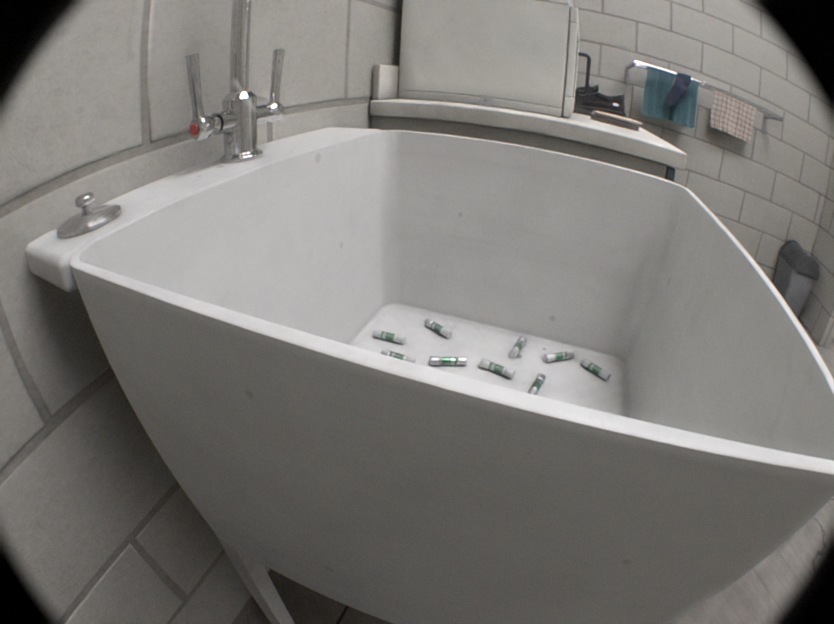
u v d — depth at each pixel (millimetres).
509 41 723
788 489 105
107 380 393
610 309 651
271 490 242
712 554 138
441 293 752
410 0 736
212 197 354
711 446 113
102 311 217
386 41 789
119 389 412
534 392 588
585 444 130
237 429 213
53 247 238
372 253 702
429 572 229
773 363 210
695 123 1996
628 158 683
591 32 1975
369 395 154
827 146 1535
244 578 498
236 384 187
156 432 283
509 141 757
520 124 723
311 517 242
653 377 493
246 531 326
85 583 340
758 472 107
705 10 1543
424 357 668
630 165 688
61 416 328
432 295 760
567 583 186
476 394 136
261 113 445
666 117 1908
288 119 593
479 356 676
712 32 1609
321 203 532
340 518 225
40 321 290
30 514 272
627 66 1984
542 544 171
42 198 262
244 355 172
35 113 217
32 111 212
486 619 253
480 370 646
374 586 282
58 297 309
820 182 1691
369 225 672
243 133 424
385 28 766
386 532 214
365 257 681
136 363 230
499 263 690
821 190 1711
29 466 280
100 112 292
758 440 203
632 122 881
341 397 161
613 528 149
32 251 243
